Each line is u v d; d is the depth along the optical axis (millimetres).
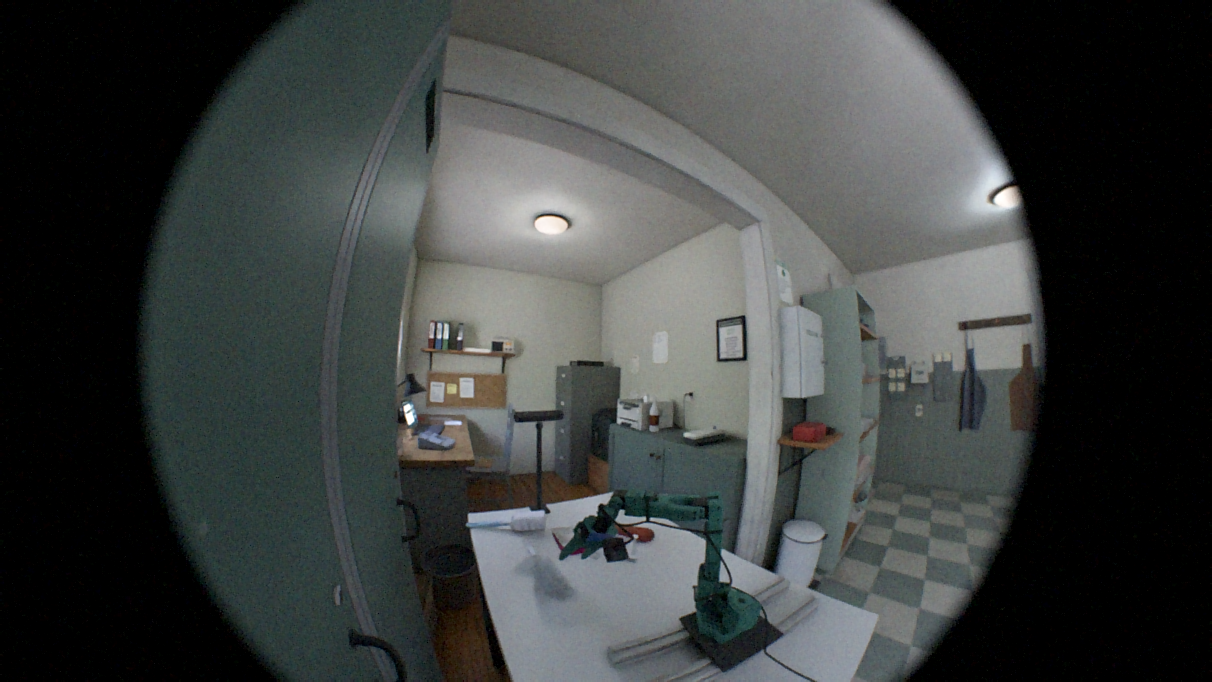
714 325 2071
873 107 639
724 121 1027
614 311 3460
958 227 1058
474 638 810
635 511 404
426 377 2714
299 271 137
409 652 270
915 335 1849
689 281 2335
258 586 60
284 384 127
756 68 699
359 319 277
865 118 716
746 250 1401
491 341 2946
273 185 86
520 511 849
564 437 3048
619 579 522
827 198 1399
